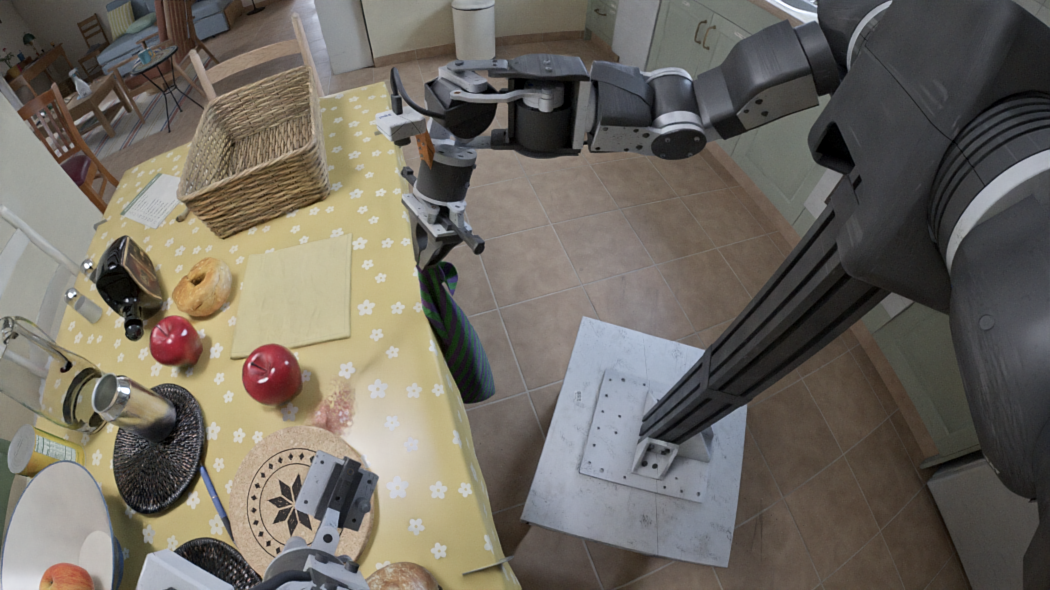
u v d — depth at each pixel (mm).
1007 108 89
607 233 1647
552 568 965
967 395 92
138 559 311
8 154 669
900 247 157
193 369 471
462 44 2368
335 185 688
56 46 2458
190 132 2130
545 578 949
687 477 676
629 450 705
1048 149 72
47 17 2287
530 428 1193
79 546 287
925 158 128
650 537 624
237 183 533
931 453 1070
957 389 919
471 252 1563
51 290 604
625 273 1537
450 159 366
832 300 262
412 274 580
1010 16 71
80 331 481
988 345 81
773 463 1131
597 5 2483
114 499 346
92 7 2604
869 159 171
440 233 396
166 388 442
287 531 359
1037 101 79
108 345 474
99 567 283
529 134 364
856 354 1362
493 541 423
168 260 580
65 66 2882
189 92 2513
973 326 89
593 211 1716
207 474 389
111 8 2702
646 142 365
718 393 439
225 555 336
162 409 387
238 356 481
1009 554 638
